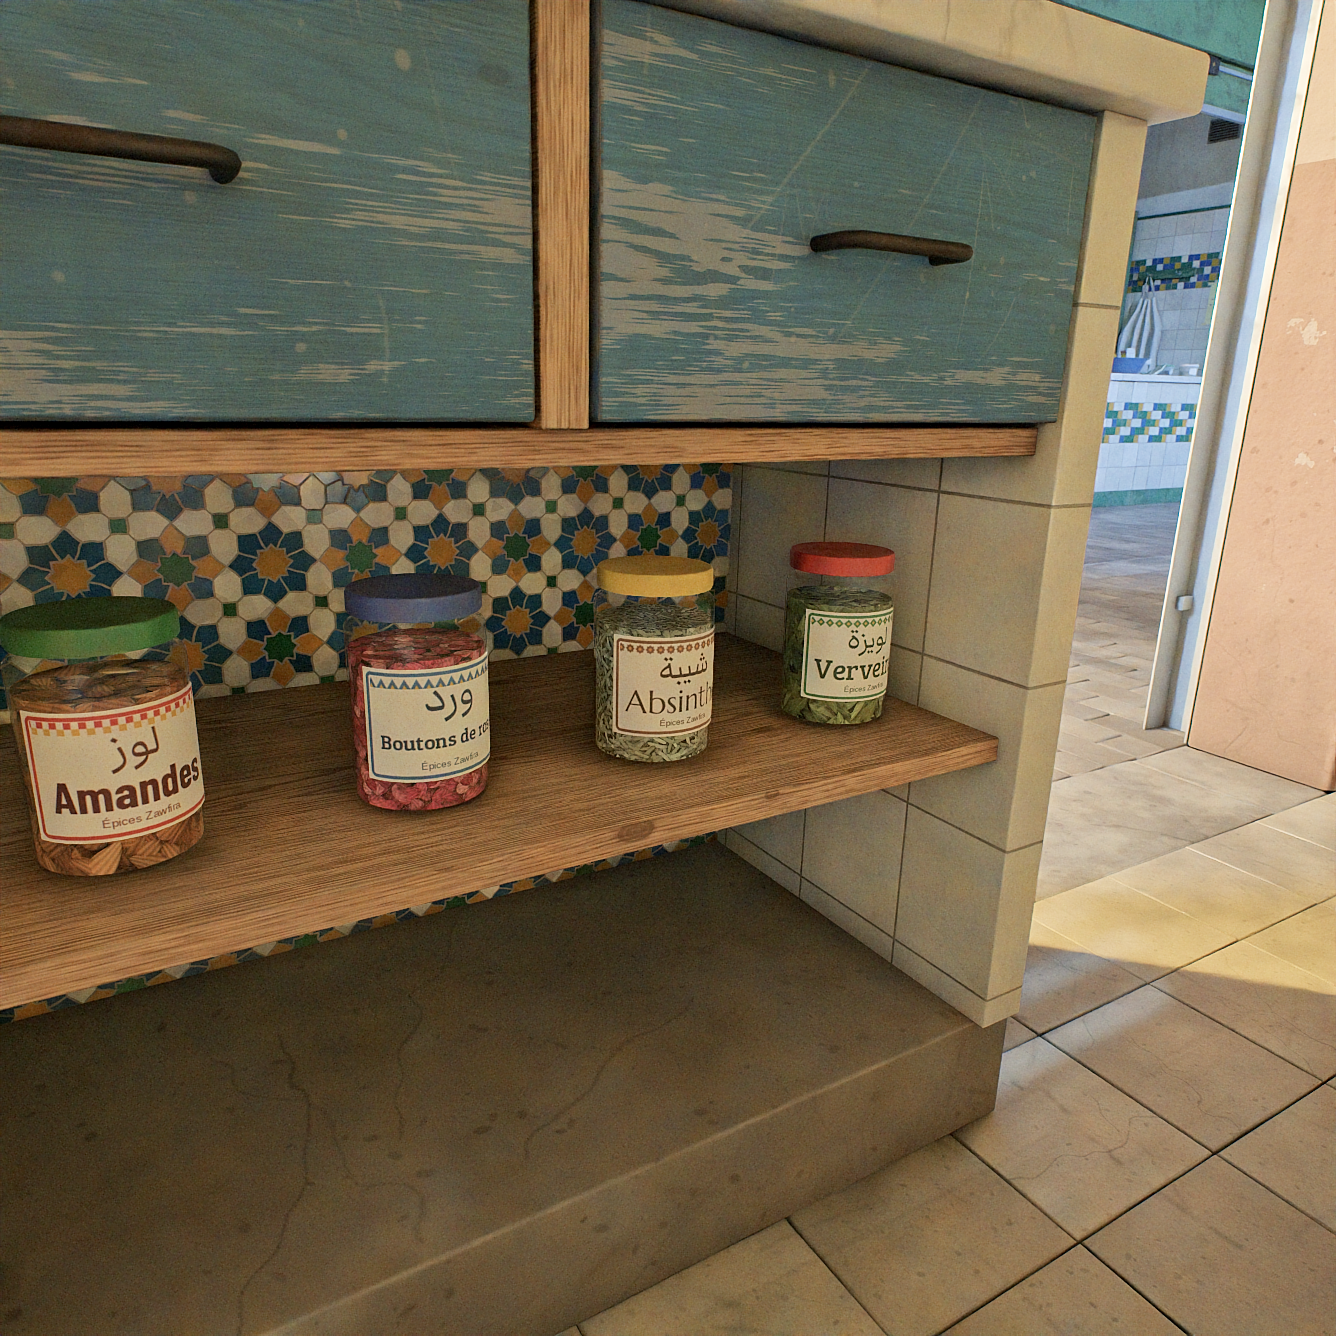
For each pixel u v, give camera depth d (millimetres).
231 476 858
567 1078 823
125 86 401
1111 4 4914
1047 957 1233
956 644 869
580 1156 740
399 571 956
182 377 438
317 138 442
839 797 755
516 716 862
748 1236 818
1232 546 1870
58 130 364
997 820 854
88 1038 858
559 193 508
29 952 495
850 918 1045
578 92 500
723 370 582
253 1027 877
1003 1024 934
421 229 475
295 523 895
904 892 967
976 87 627
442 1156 737
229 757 754
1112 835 1582
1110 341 752
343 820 652
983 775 861
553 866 633
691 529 1120
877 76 586
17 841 612
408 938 1023
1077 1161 907
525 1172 724
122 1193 697
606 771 745
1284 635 1808
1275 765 1852
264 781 711
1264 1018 1122
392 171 461
